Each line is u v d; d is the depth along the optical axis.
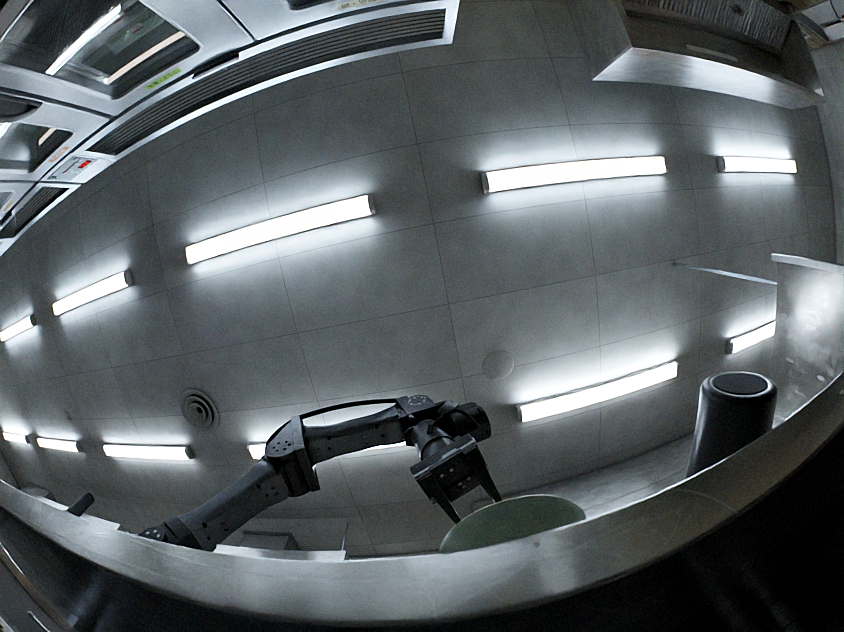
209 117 1.732
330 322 1.992
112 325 2.001
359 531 2.327
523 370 2.053
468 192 1.848
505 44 1.661
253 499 0.426
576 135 1.772
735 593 0.117
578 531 0.128
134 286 1.943
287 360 2.040
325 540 2.358
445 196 1.853
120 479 2.324
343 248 1.908
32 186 0.842
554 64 1.681
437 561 0.131
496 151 1.801
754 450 0.122
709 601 0.113
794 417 0.124
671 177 1.805
